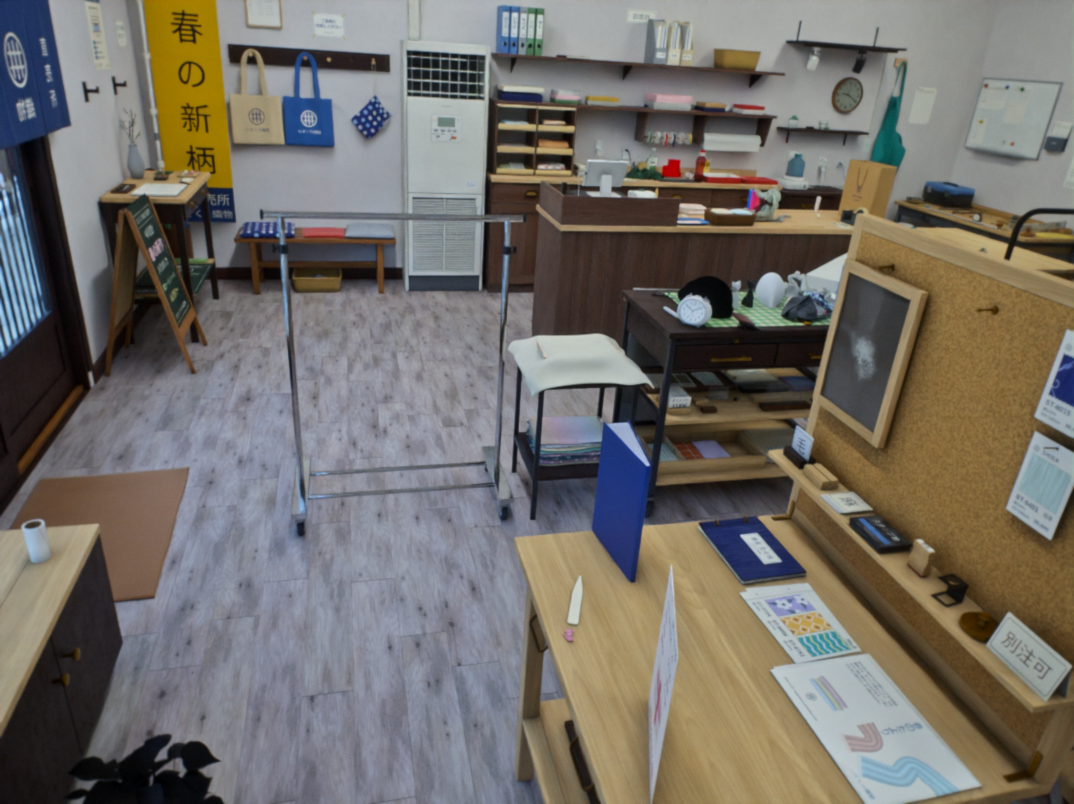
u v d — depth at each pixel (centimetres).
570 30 572.6
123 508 302.7
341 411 394.5
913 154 683.9
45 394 357.3
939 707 136.9
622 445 161.0
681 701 134.3
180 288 439.7
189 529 293.5
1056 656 114.0
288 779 198.0
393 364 456.2
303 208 581.3
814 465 173.2
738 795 117.8
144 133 528.7
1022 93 623.4
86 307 398.6
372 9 536.2
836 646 149.2
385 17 540.2
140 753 170.2
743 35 604.3
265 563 277.7
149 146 539.5
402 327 516.2
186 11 502.6
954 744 129.5
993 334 128.6
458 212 575.3
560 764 179.4
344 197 584.9
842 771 122.7
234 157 555.3
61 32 379.2
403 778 200.4
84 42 412.7
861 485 164.0
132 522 294.5
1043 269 421.5
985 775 124.1
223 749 204.9
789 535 184.3
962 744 129.6
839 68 634.2
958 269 135.4
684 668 141.7
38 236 355.8
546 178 572.3
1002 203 648.3
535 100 565.0
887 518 156.3
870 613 159.6
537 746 183.6
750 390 331.2
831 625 154.9
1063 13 586.6
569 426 326.2
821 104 643.7
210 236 525.4
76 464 331.0
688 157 635.9
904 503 151.3
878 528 151.6
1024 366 122.9
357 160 575.9
